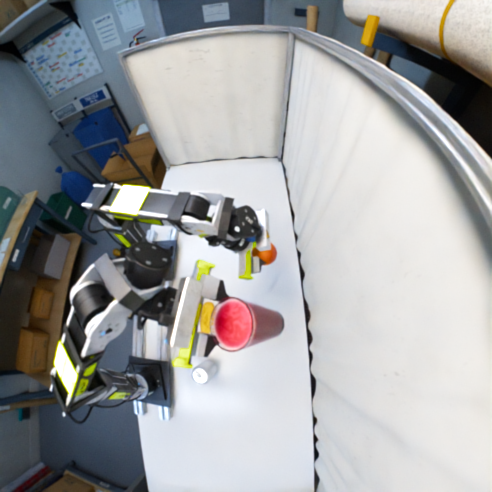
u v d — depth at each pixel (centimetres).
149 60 49.6
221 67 58.3
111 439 78.3
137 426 88.6
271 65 59.1
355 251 32.7
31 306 89.3
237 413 52.2
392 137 20.2
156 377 52.2
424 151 14.5
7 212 68.8
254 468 40.8
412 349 17.5
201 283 23.5
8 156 78.2
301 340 64.8
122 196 32.3
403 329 19.6
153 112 72.2
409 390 15.8
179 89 64.4
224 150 101.1
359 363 28.9
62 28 53.4
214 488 35.2
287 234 84.5
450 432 7.6
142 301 20.6
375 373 23.6
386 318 23.1
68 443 65.7
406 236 20.0
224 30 42.9
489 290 8.4
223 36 46.5
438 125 10.1
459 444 6.1
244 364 61.0
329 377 42.2
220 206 34.6
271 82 66.4
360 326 30.6
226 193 95.0
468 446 5.3
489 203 7.1
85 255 153.1
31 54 56.1
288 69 58.9
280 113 81.9
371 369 24.8
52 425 69.9
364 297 31.1
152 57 48.9
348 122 29.4
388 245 23.7
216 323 29.6
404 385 16.8
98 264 18.5
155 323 66.6
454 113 33.6
